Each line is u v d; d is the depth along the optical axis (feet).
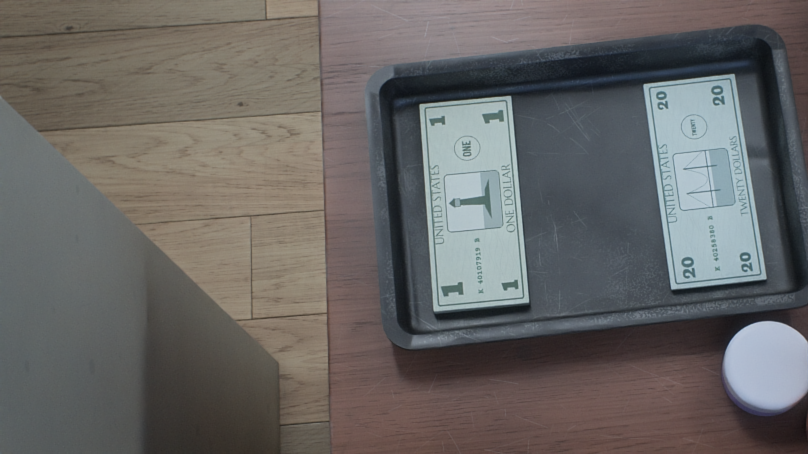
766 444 2.909
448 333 2.895
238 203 5.690
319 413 5.430
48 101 5.843
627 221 3.050
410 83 3.094
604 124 3.118
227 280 5.597
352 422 2.947
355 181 3.104
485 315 2.998
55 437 3.094
